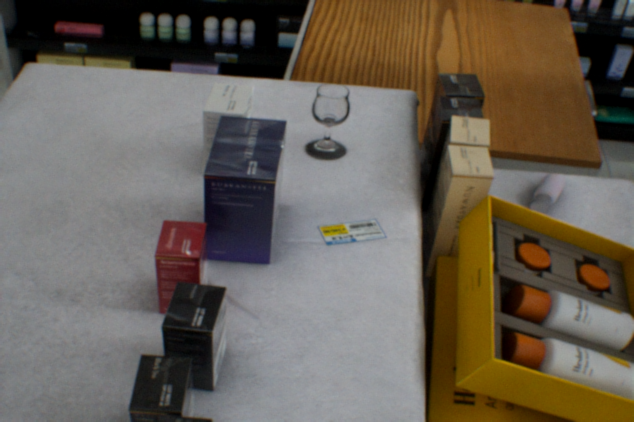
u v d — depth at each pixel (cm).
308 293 98.2
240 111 105.9
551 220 109.5
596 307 100.0
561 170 175.4
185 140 119.9
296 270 101.1
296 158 118.1
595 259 111.9
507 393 90.8
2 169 112.4
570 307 98.4
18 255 100.0
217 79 133.0
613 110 303.7
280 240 105.0
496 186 140.1
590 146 176.8
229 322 94.0
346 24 212.2
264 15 290.5
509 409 97.4
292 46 291.1
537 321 98.7
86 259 100.2
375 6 221.2
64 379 86.3
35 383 85.6
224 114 105.7
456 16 219.7
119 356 89.2
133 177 112.8
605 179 144.1
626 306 106.9
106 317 93.4
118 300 95.5
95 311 94.0
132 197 109.5
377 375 89.4
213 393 86.3
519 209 108.6
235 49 290.0
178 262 87.6
